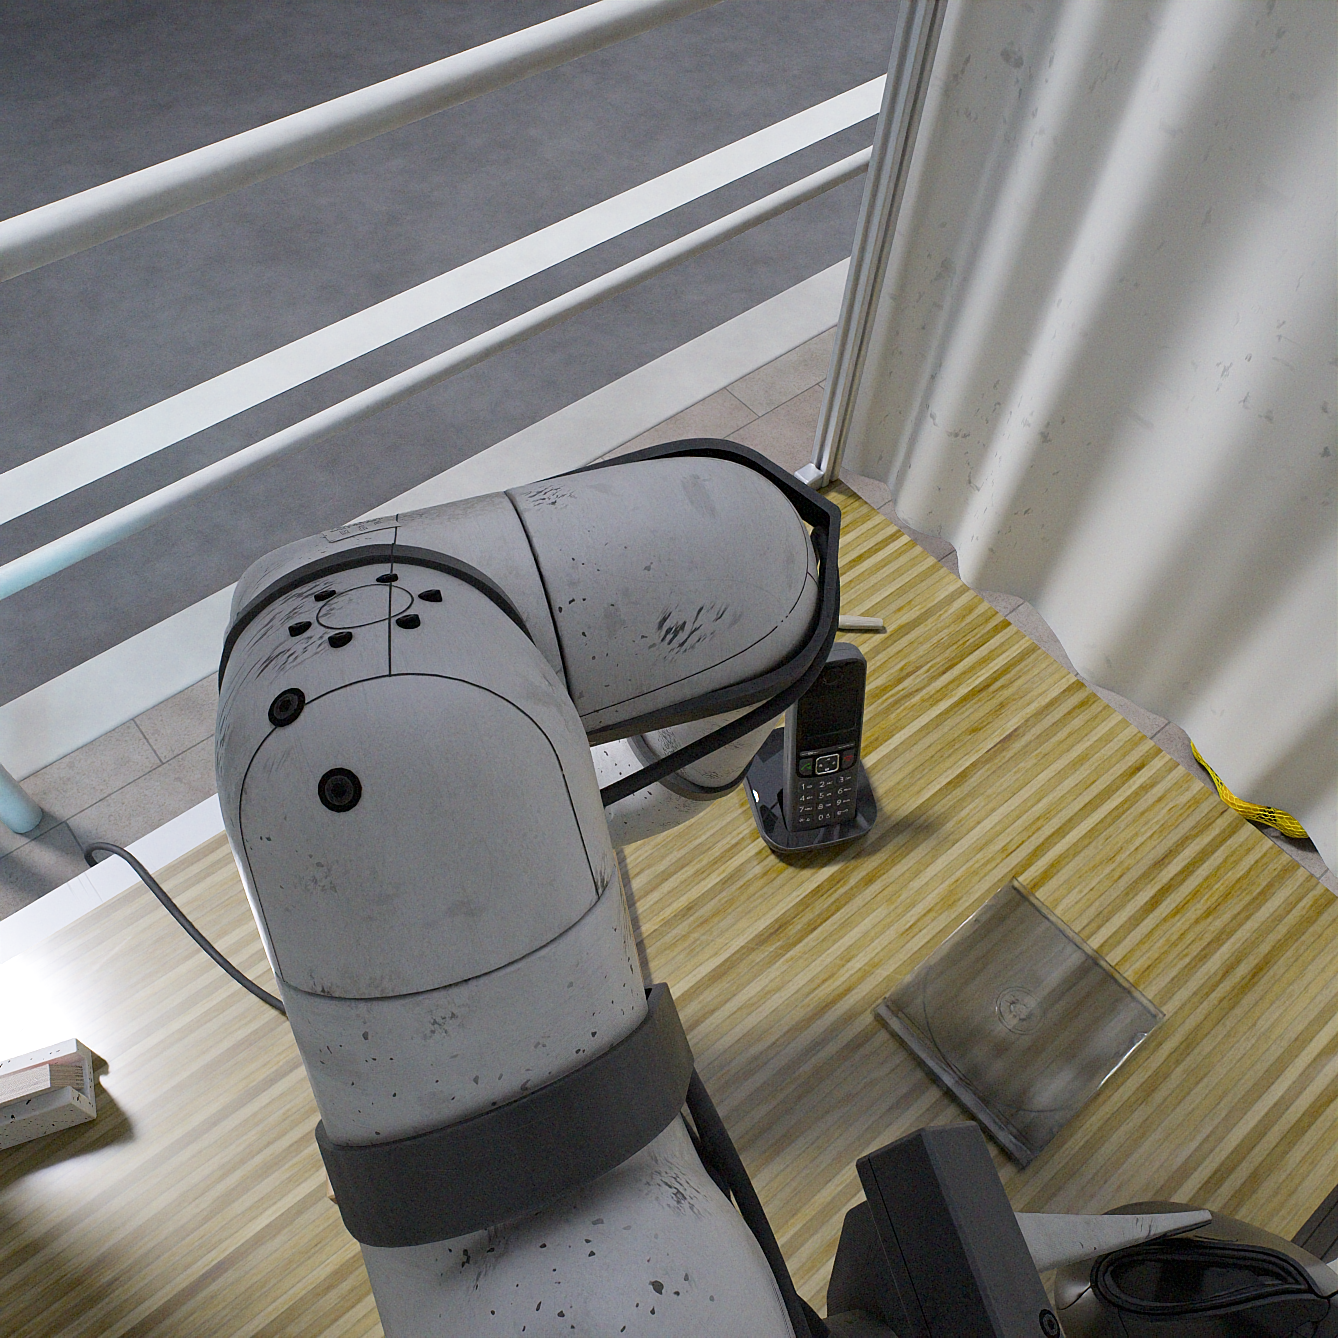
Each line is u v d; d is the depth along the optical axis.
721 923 0.769
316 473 2.208
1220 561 0.743
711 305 2.530
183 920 0.751
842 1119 0.701
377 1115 0.235
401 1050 0.228
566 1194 0.231
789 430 2.148
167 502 1.427
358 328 2.444
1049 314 0.761
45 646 1.962
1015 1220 0.320
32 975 0.733
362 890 0.217
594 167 2.807
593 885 0.244
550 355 2.420
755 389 2.208
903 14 0.680
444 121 2.897
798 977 0.750
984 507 0.888
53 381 2.325
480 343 1.606
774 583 0.321
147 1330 0.626
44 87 2.920
